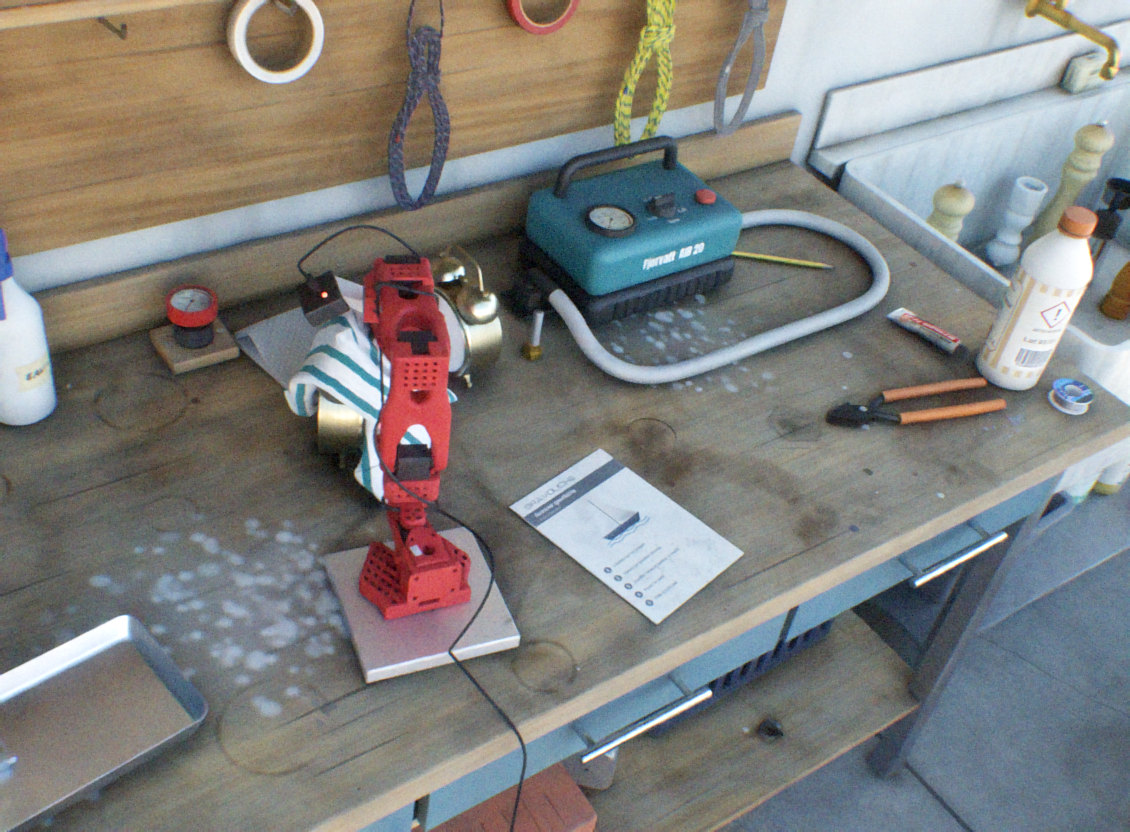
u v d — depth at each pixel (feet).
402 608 3.976
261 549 4.216
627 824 6.010
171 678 3.745
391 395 3.760
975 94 7.332
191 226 4.857
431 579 3.889
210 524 4.267
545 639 4.094
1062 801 7.305
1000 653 8.074
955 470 4.988
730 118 6.291
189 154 4.590
